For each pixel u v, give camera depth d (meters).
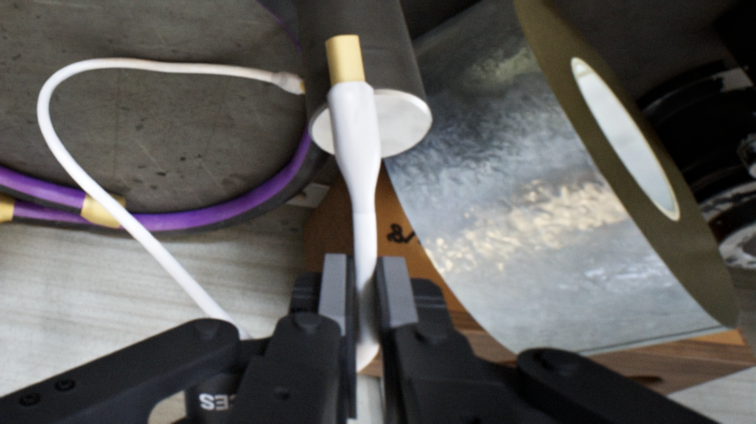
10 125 0.380
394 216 0.322
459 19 0.217
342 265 0.135
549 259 0.168
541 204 0.166
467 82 0.190
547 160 0.165
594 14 0.244
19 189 0.410
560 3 0.243
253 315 0.414
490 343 0.289
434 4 0.254
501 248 0.176
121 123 0.359
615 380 0.080
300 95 0.314
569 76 0.190
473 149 0.182
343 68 0.140
